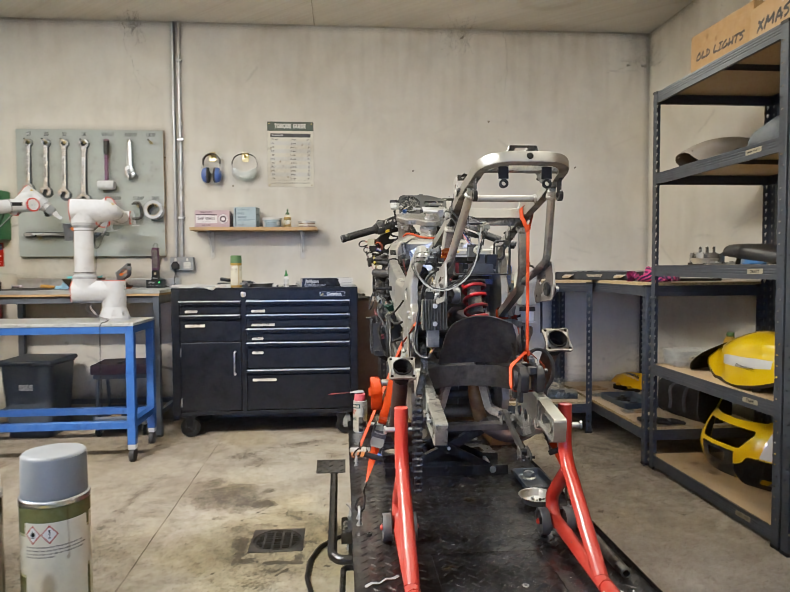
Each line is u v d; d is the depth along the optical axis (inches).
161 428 141.76
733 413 130.95
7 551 84.90
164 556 83.16
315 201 159.84
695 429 120.27
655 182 115.21
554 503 69.34
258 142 158.07
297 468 119.12
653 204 116.02
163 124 156.02
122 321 125.63
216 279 158.67
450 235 62.87
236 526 92.64
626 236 166.82
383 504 77.99
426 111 161.14
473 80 161.78
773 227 117.38
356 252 161.22
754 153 87.80
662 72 158.47
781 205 82.32
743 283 119.83
